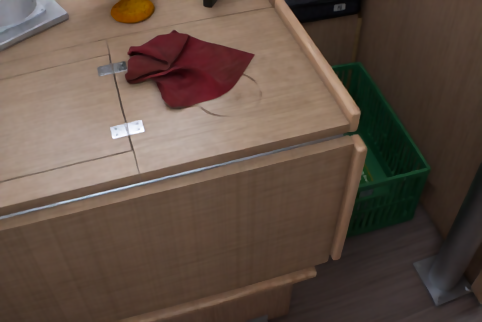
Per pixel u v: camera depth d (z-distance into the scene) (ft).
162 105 3.111
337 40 6.047
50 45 3.503
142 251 3.116
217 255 3.384
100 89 3.204
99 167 2.804
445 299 4.856
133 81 3.220
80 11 3.768
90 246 2.939
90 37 3.552
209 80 3.171
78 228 2.805
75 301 3.270
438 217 5.344
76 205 2.740
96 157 2.849
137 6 3.721
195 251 3.280
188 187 2.851
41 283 3.038
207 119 3.037
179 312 3.640
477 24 4.085
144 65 3.210
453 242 4.476
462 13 4.235
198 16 3.701
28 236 2.725
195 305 3.669
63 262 2.964
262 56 3.408
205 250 3.305
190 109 3.089
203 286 3.597
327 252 3.800
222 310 4.370
